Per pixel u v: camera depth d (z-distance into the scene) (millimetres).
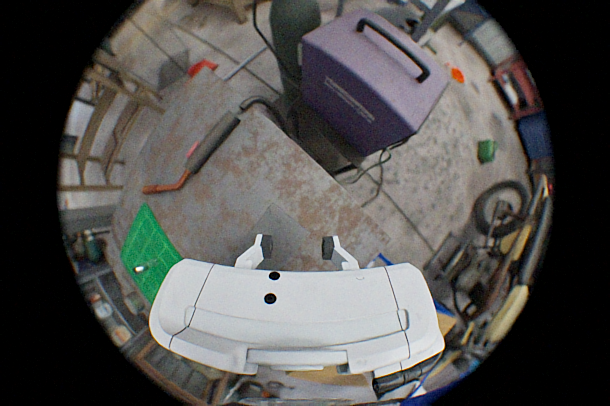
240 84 1153
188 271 94
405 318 74
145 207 298
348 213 309
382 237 310
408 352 52
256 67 1156
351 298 90
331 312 82
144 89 826
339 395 1152
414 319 70
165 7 1133
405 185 1171
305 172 308
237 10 955
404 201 1170
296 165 308
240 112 307
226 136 296
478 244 1188
